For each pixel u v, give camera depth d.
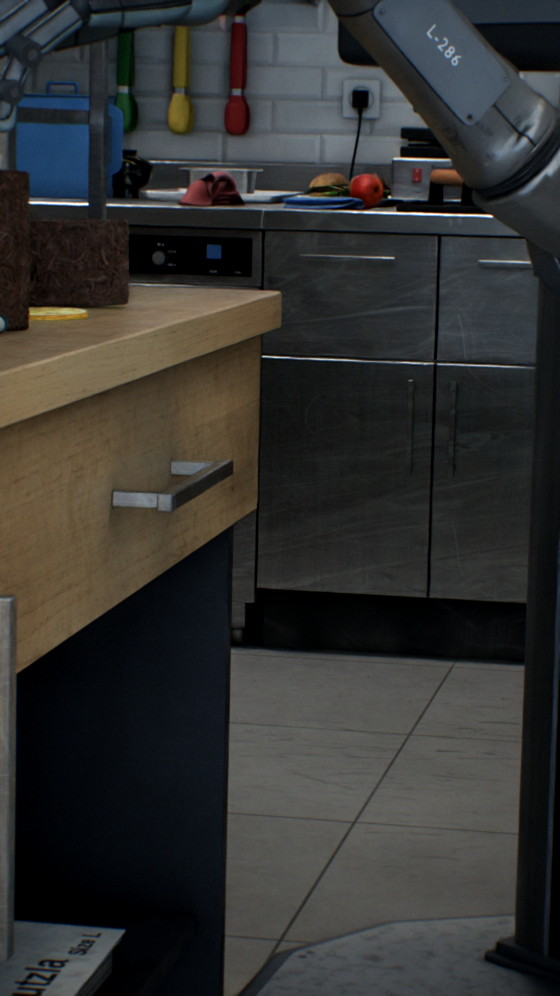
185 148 5.813
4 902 1.290
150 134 5.824
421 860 3.725
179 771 2.115
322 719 4.610
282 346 5.095
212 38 5.769
